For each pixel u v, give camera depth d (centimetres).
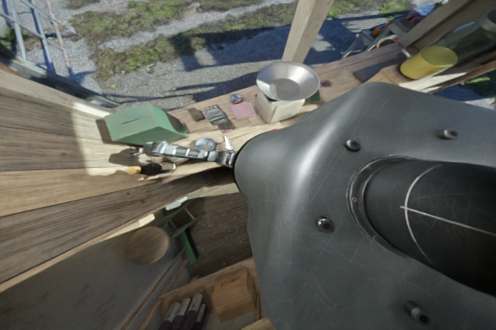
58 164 38.5
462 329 5.4
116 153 57.5
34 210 30.3
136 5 231.3
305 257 6.1
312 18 46.5
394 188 5.2
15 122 35.4
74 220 35.1
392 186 5.3
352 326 5.5
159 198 65.1
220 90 188.6
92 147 49.8
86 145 48.2
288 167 8.0
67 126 46.1
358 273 5.9
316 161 7.2
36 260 27.2
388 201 5.2
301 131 9.9
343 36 213.8
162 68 198.0
